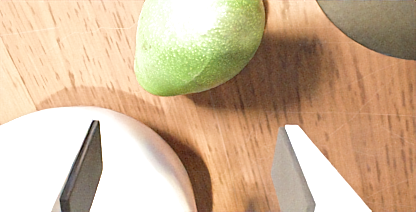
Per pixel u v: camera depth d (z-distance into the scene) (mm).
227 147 256
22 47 262
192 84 182
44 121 202
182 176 222
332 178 91
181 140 263
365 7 134
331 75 215
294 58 216
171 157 224
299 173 93
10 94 285
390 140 224
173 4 162
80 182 89
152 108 257
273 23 210
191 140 261
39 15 247
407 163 227
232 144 254
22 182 82
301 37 210
